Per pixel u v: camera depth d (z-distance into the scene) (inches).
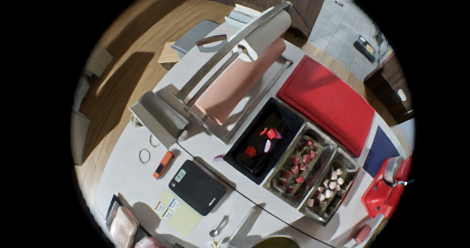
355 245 21.90
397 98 46.94
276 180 26.02
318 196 24.71
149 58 65.73
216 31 32.69
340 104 27.79
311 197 25.21
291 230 24.07
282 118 27.94
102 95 62.90
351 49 65.99
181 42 42.59
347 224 23.55
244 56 19.54
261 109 25.86
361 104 27.79
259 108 28.58
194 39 42.62
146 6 79.97
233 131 27.10
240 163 26.46
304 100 27.97
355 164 23.66
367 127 26.86
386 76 45.25
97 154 56.26
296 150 26.96
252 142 27.29
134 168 26.63
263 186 23.46
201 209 24.52
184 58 31.21
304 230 23.94
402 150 26.05
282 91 28.36
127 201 25.16
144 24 73.10
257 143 27.24
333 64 63.33
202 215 24.29
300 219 24.46
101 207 24.36
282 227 24.26
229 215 24.94
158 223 24.42
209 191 25.16
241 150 27.02
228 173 26.42
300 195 23.65
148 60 65.48
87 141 57.73
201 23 44.24
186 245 23.55
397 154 25.94
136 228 21.98
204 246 23.59
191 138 27.69
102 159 55.77
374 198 21.17
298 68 29.37
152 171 26.53
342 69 62.86
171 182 25.46
